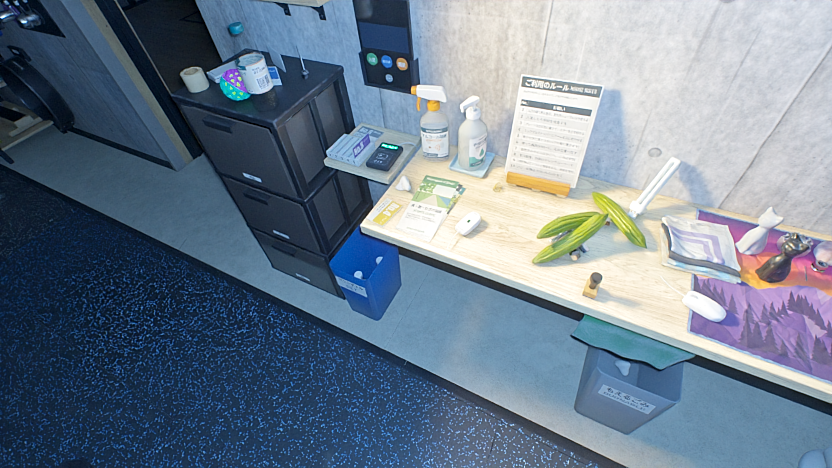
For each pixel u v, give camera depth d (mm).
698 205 963
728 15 700
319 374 1468
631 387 1021
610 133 952
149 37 3936
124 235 2054
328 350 1529
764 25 687
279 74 1187
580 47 851
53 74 2278
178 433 1368
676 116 856
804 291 788
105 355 1594
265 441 1327
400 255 1815
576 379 1380
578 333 981
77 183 2393
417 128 1236
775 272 787
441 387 1398
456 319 1573
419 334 1543
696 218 934
